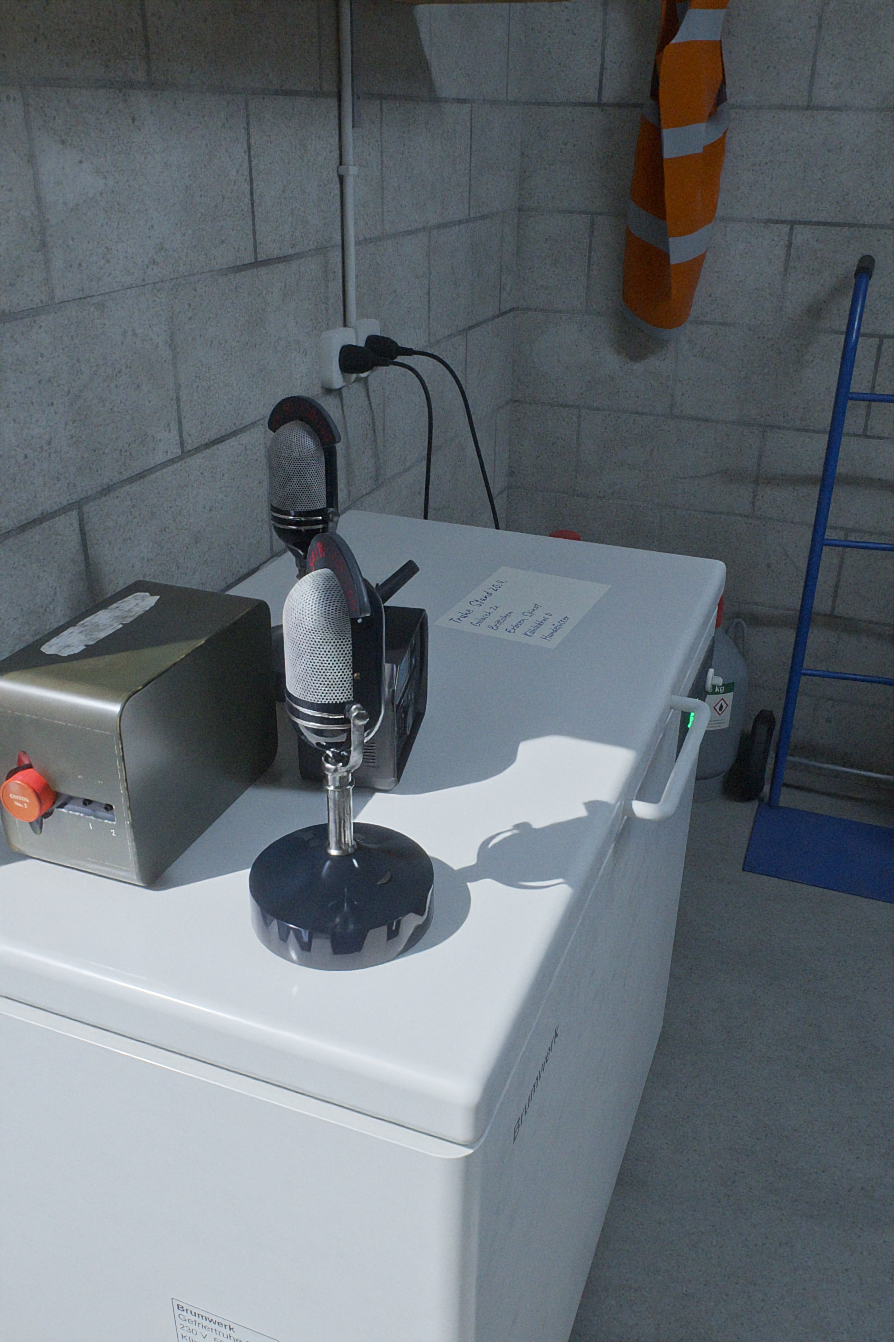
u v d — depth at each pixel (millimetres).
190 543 1416
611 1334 1424
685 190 2116
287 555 1500
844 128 2093
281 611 1332
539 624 1307
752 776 2458
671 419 2432
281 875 808
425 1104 697
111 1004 770
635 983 1379
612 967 1157
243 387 1469
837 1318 1446
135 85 1167
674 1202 1600
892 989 2000
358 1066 708
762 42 2084
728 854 2363
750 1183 1630
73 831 840
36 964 786
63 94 1072
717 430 2407
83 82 1095
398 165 1789
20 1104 863
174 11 1205
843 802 2549
